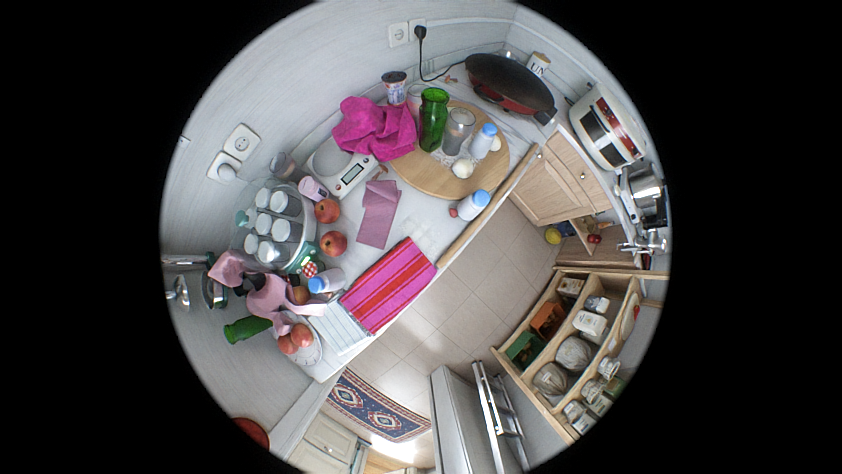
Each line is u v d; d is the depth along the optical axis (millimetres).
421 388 1183
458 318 1255
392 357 1219
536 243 1313
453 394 840
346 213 419
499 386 1028
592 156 418
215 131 135
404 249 396
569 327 756
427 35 296
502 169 416
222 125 142
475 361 1184
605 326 558
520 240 1316
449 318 1255
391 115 379
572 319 761
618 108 194
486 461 311
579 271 933
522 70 329
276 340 360
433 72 480
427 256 409
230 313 285
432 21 237
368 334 371
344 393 1157
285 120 278
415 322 1252
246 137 211
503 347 1109
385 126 384
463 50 426
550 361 733
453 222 417
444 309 1263
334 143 408
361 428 1101
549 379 599
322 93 297
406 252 398
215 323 213
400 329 1246
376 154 402
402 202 422
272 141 291
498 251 1307
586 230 811
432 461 1009
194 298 182
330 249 345
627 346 349
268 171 345
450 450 404
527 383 719
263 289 339
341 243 360
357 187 426
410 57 362
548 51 340
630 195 373
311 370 372
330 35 161
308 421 219
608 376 277
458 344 1231
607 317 642
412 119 373
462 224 416
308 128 358
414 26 236
